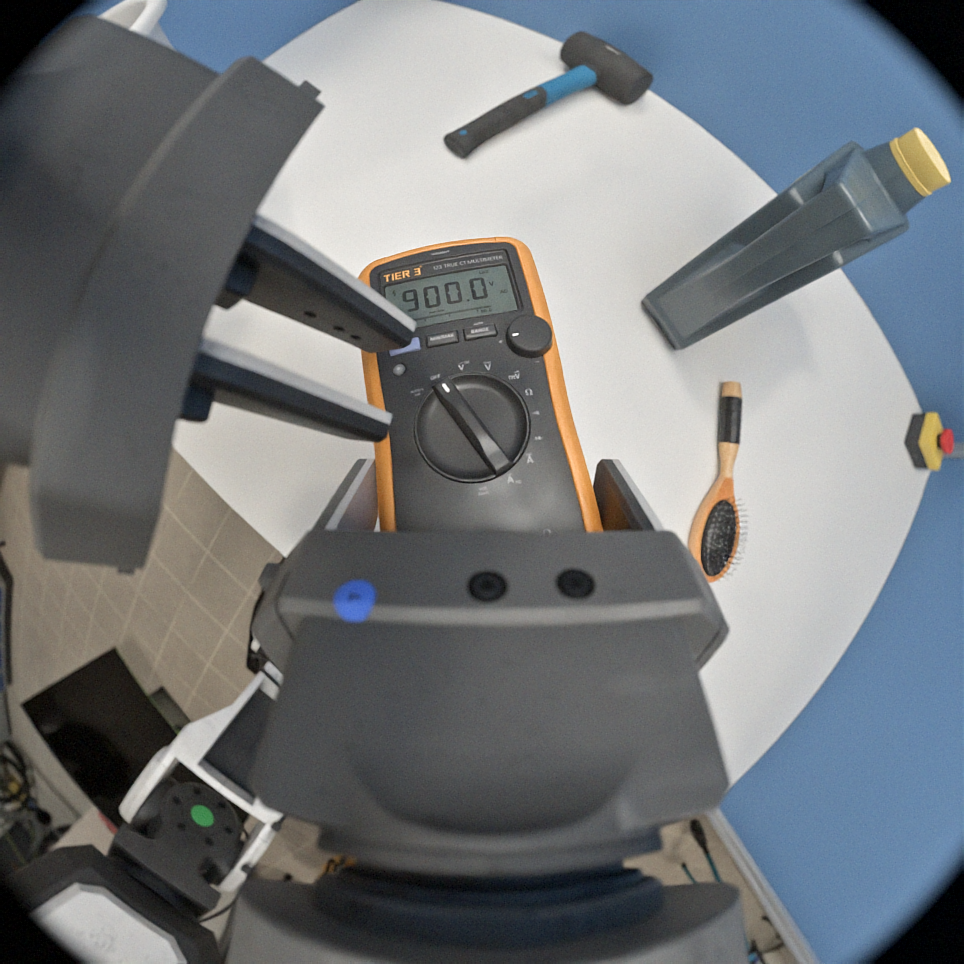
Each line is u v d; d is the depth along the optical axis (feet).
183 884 0.561
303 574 0.254
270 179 0.168
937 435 1.025
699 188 1.102
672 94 0.994
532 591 0.243
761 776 1.248
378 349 0.379
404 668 0.207
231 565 3.623
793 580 1.248
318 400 0.283
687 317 0.935
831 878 0.523
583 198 1.110
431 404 0.483
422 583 0.250
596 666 0.204
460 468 0.470
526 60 1.030
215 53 0.751
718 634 0.246
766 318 1.153
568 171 1.098
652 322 1.154
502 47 1.018
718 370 1.171
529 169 1.096
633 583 0.244
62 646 3.723
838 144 0.637
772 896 0.647
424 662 0.210
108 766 2.364
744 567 1.236
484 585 0.246
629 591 0.239
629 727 0.171
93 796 1.905
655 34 0.731
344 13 0.955
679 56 0.777
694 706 0.175
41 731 1.804
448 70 1.035
